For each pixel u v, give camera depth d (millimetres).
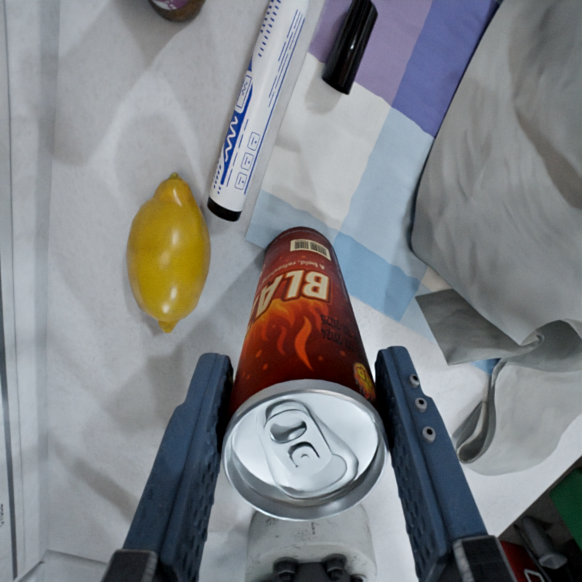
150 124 156
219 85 151
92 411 234
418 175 172
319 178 172
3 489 220
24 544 270
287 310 102
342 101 156
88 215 173
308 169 170
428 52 147
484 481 291
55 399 229
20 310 175
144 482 270
